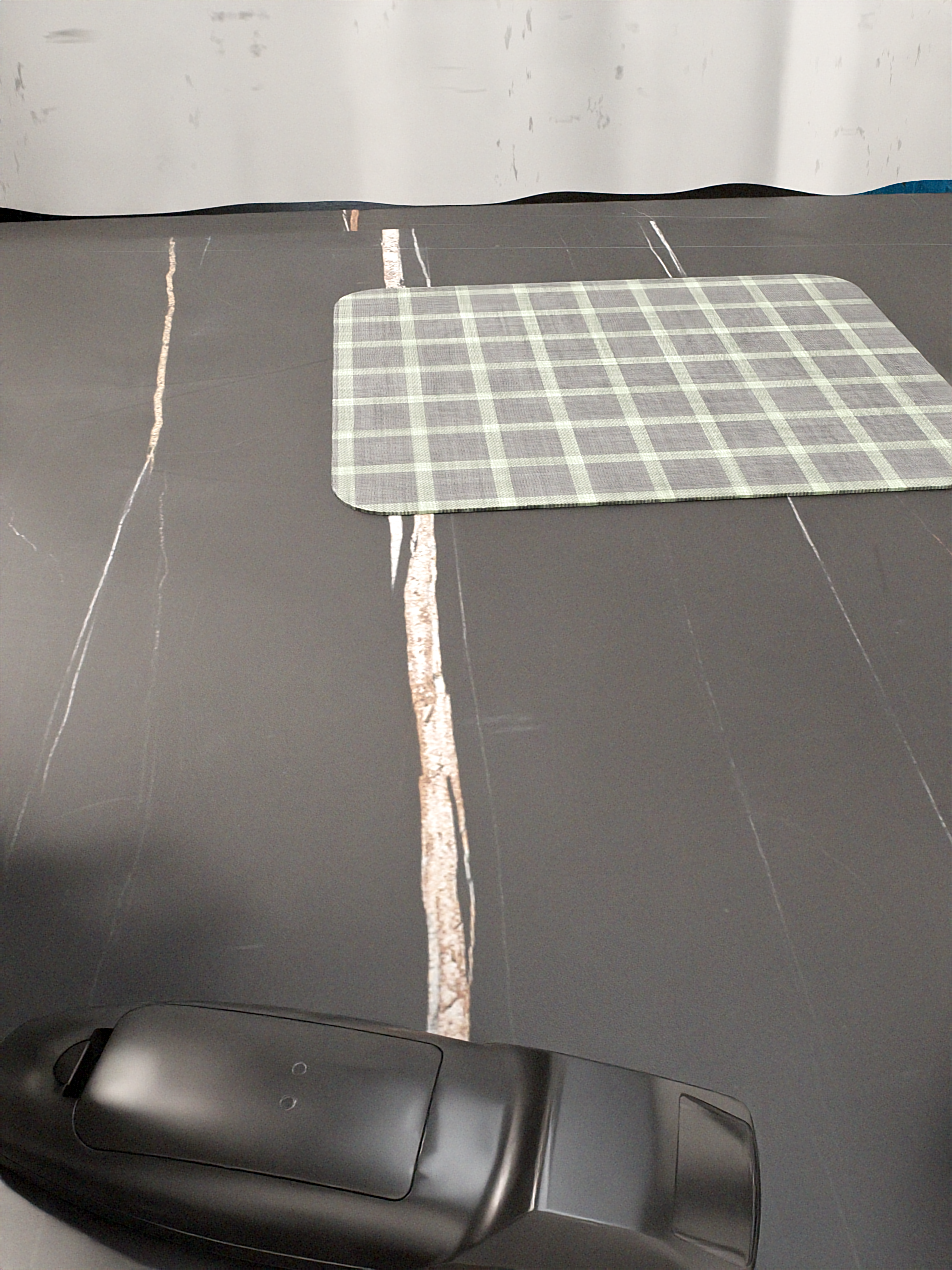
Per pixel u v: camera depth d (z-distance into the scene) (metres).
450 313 0.703
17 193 0.858
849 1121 0.297
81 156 0.830
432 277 0.754
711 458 0.562
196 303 0.722
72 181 0.840
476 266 0.769
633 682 0.434
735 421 0.592
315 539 0.511
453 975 0.333
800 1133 0.294
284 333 0.685
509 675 0.438
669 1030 0.318
